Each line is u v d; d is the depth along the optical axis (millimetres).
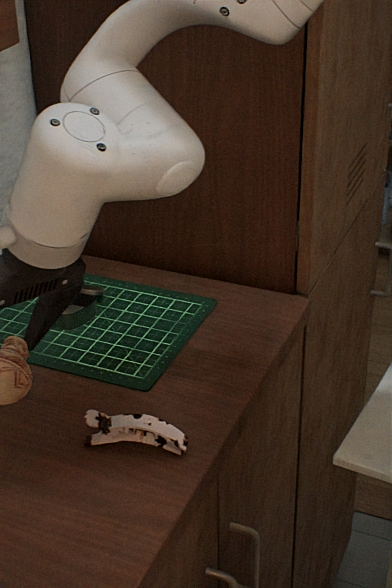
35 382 1052
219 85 1122
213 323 1156
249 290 1226
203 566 996
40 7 1170
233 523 1067
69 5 1152
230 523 1067
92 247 1330
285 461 1282
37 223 732
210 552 1012
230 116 1137
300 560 1534
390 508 2200
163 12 738
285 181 1151
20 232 750
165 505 873
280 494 1292
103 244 1319
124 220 1283
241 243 1223
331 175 1216
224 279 1263
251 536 1057
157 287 1233
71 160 681
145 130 729
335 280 1370
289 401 1235
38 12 1175
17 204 736
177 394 1027
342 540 1951
